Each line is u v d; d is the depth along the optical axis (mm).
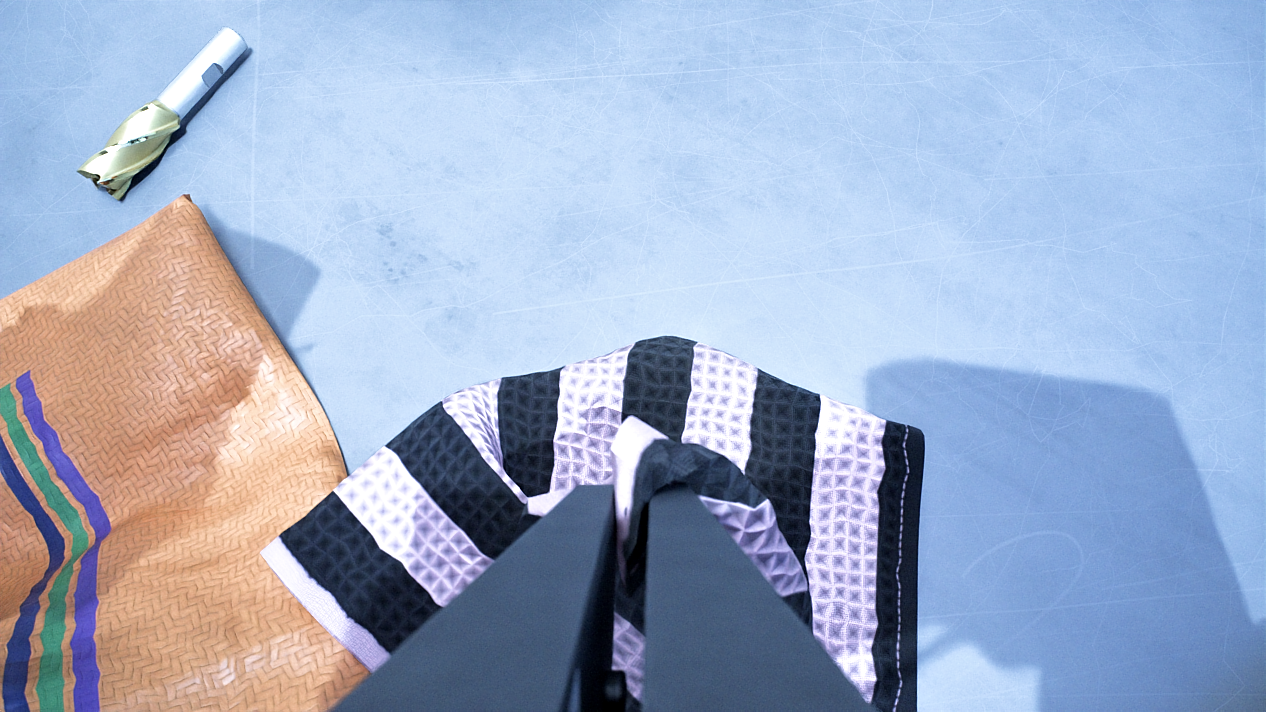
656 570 100
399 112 394
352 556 286
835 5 407
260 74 408
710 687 69
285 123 395
